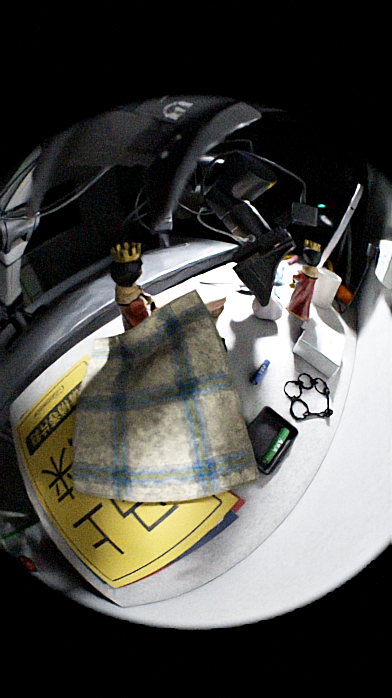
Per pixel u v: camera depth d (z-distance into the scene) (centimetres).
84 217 171.2
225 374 18.2
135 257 14.4
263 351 24.7
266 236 17.0
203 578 6.5
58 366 24.5
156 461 14.9
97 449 15.4
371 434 8.5
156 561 7.8
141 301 18.2
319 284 29.5
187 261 47.1
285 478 13.8
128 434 16.6
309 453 15.0
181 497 12.6
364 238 41.6
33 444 14.7
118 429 16.9
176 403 17.2
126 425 17.2
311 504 9.6
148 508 12.1
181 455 15.3
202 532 10.4
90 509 11.1
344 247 46.3
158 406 17.3
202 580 6.3
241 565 7.3
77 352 26.3
